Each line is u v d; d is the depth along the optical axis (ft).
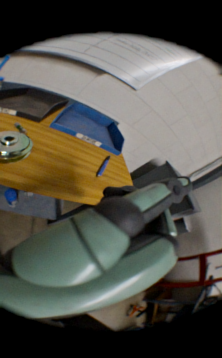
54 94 1.058
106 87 1.150
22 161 0.478
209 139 2.095
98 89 1.184
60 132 0.847
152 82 0.967
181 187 0.167
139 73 0.788
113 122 1.715
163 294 1.825
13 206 1.628
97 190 0.710
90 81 1.007
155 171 2.812
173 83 0.875
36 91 0.900
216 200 3.721
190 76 0.541
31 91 0.865
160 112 1.611
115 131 1.506
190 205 1.732
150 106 1.505
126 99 1.395
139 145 2.517
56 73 0.720
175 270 3.343
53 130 0.802
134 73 0.801
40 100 1.028
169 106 1.435
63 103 1.037
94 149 1.014
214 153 2.635
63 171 0.627
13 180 0.402
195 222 4.255
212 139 2.068
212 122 1.519
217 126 1.579
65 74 0.785
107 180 0.841
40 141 0.639
